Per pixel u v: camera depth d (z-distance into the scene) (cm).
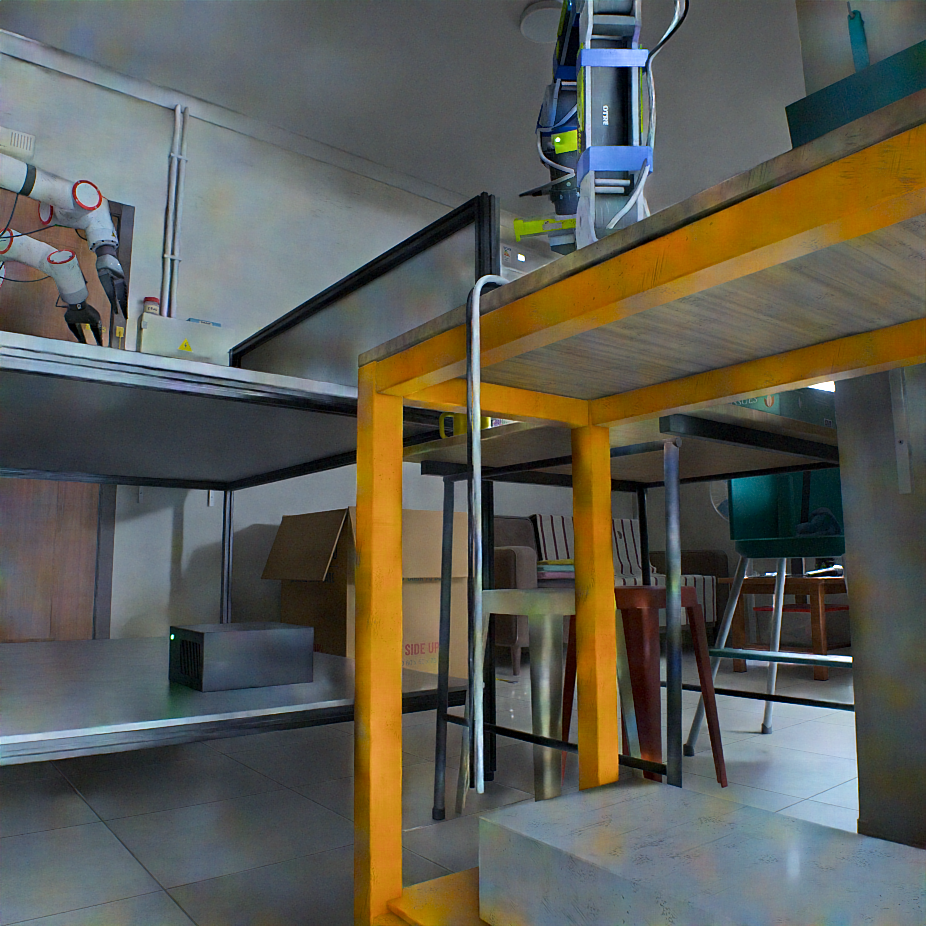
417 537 310.7
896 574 112.7
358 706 80.6
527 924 66.9
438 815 146.3
